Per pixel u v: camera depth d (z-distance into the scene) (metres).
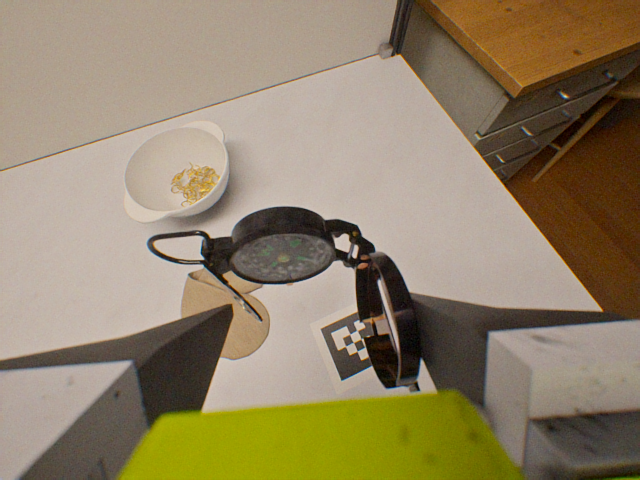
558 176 1.197
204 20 0.355
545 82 0.437
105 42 0.336
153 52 0.365
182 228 0.376
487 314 0.069
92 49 0.337
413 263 0.344
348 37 0.452
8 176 0.422
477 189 0.383
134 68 0.373
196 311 0.314
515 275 0.334
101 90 0.381
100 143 0.442
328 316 0.322
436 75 0.599
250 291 0.332
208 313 0.096
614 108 1.196
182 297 0.319
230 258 0.121
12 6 0.281
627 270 1.026
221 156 0.372
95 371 0.050
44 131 0.401
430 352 0.084
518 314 0.067
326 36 0.436
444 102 0.609
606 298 0.989
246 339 0.314
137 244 0.368
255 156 0.420
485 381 0.057
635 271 1.023
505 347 0.050
